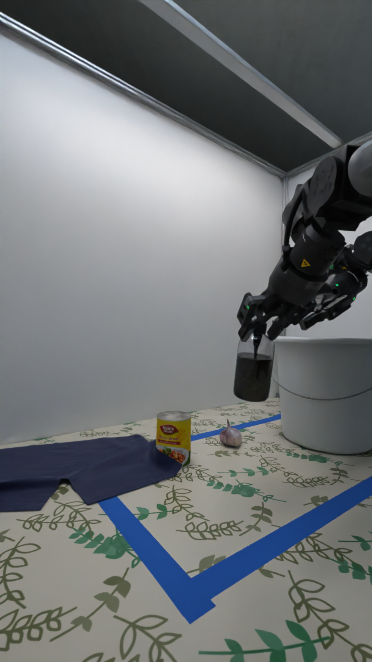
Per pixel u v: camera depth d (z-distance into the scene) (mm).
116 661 255
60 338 805
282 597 321
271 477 591
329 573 355
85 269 842
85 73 834
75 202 823
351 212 384
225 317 1170
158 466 621
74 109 818
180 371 1044
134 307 935
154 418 983
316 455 705
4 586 328
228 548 393
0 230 720
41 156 771
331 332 1202
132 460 631
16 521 440
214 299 1134
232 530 429
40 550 383
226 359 1177
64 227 807
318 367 703
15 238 739
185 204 1046
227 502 500
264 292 477
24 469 599
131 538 408
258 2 1086
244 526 439
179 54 1295
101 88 862
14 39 731
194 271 1075
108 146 877
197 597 319
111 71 1386
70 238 817
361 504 502
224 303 1166
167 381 1013
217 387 1150
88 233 846
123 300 913
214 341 1137
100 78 852
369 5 1089
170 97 1532
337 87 1450
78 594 320
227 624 290
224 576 347
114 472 589
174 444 617
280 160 2064
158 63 1340
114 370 899
